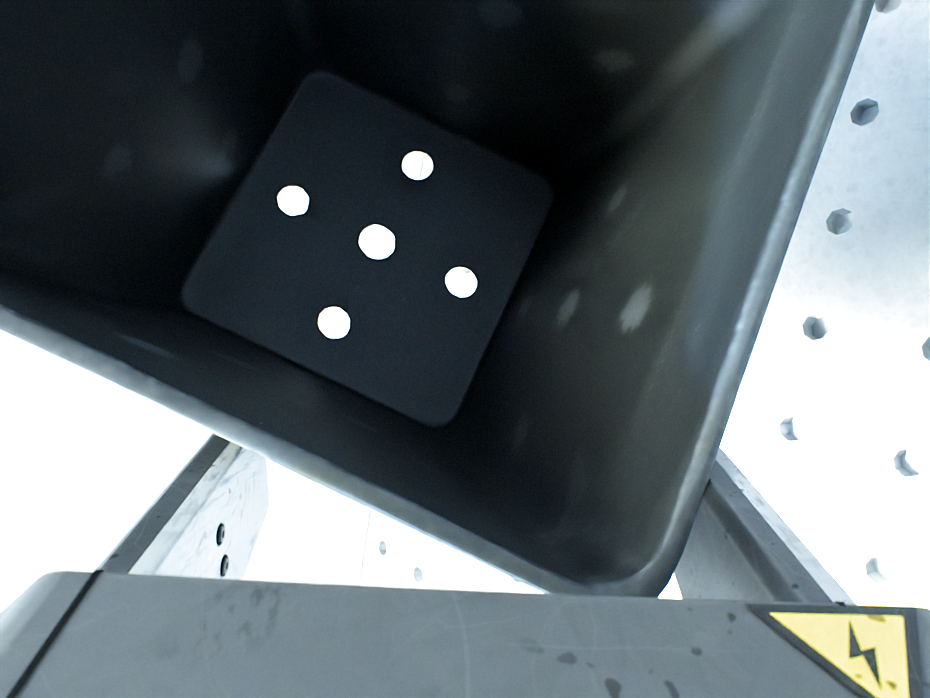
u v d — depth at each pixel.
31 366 0.407
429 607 0.064
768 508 0.106
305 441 0.134
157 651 0.058
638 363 0.158
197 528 0.097
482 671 0.058
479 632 0.062
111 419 0.444
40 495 0.425
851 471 0.308
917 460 0.298
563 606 0.065
